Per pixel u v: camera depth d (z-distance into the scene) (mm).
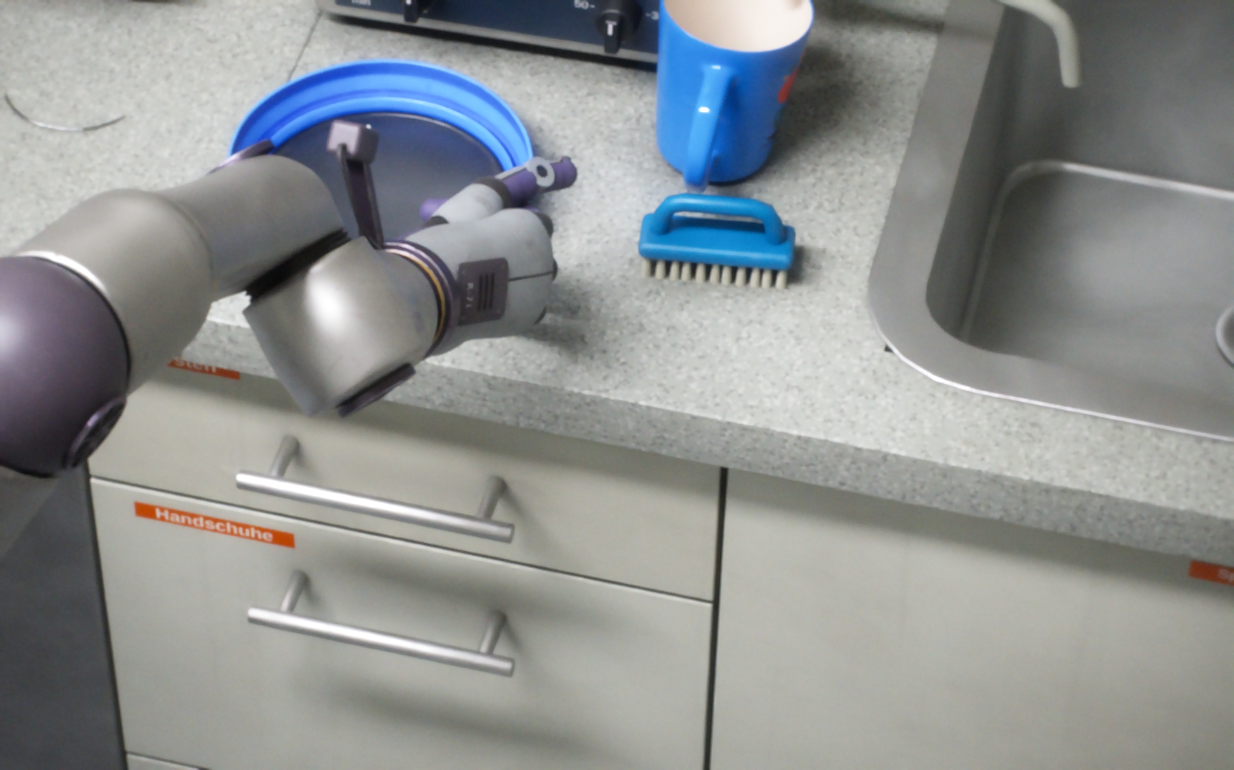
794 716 2231
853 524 2093
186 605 2307
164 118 2197
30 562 2329
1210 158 2408
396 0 2217
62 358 1504
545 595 2209
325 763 2389
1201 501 1988
